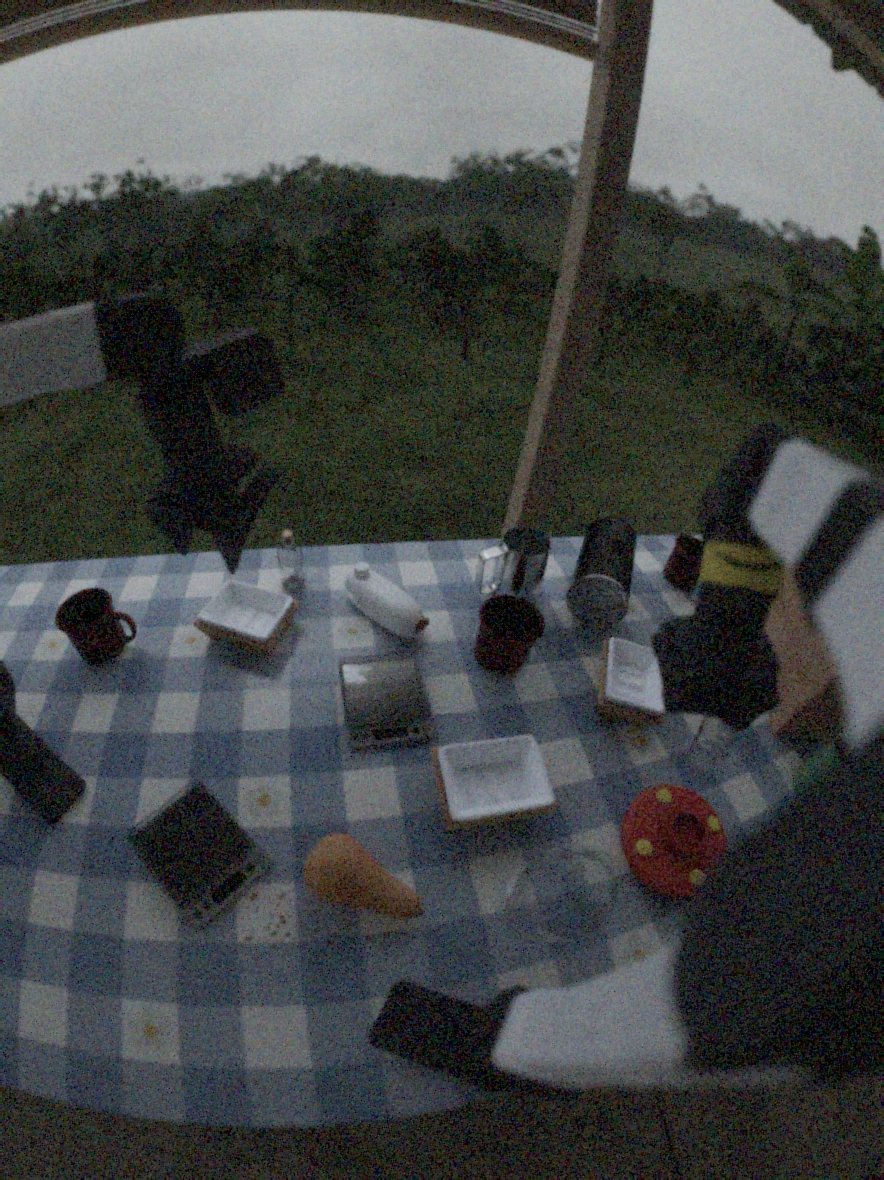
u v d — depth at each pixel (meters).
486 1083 0.196
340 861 0.335
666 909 0.352
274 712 0.517
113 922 0.297
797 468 0.164
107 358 0.243
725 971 0.067
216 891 0.342
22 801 0.363
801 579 0.145
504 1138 0.471
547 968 0.314
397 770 0.476
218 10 0.351
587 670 0.609
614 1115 0.488
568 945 0.331
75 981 0.240
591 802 0.455
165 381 0.275
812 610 0.134
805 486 0.157
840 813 0.062
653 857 0.379
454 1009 0.278
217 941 0.309
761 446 0.204
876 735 0.061
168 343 0.260
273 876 0.368
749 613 0.251
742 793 0.455
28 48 0.269
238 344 0.311
